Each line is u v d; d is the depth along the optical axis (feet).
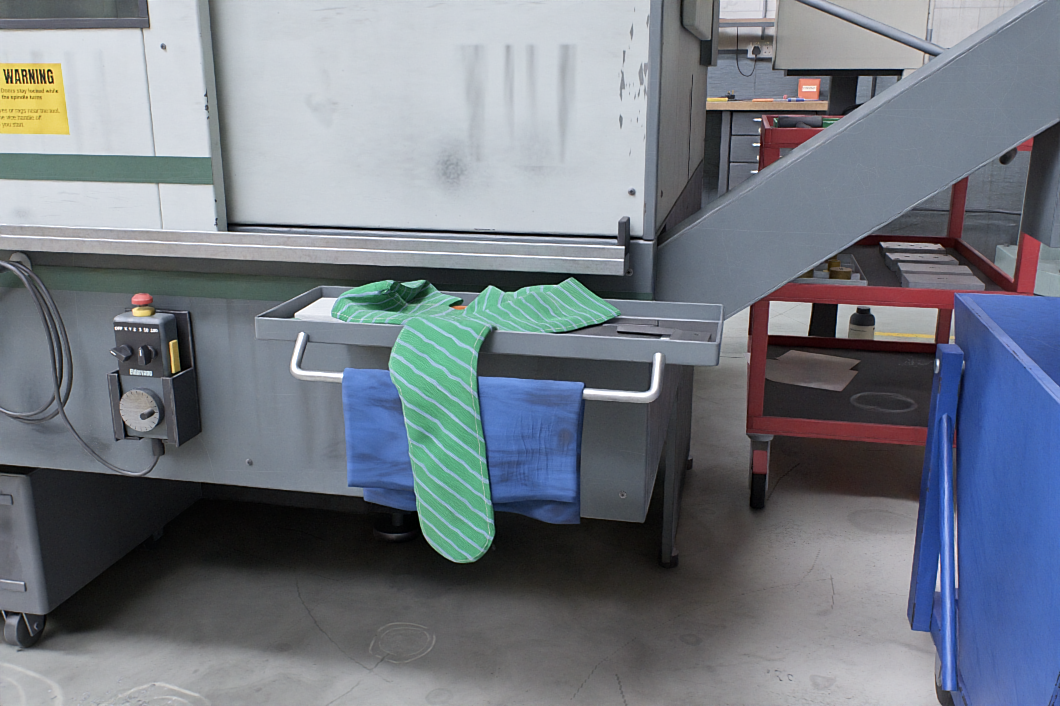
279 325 3.549
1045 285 14.988
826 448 8.961
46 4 8.763
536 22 3.839
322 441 4.519
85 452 4.813
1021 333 5.054
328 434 4.503
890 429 7.342
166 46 4.033
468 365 3.298
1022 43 3.642
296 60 4.082
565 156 3.950
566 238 4.036
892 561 6.866
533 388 3.258
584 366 4.158
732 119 16.286
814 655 5.746
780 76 17.835
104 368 4.664
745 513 7.617
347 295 3.616
